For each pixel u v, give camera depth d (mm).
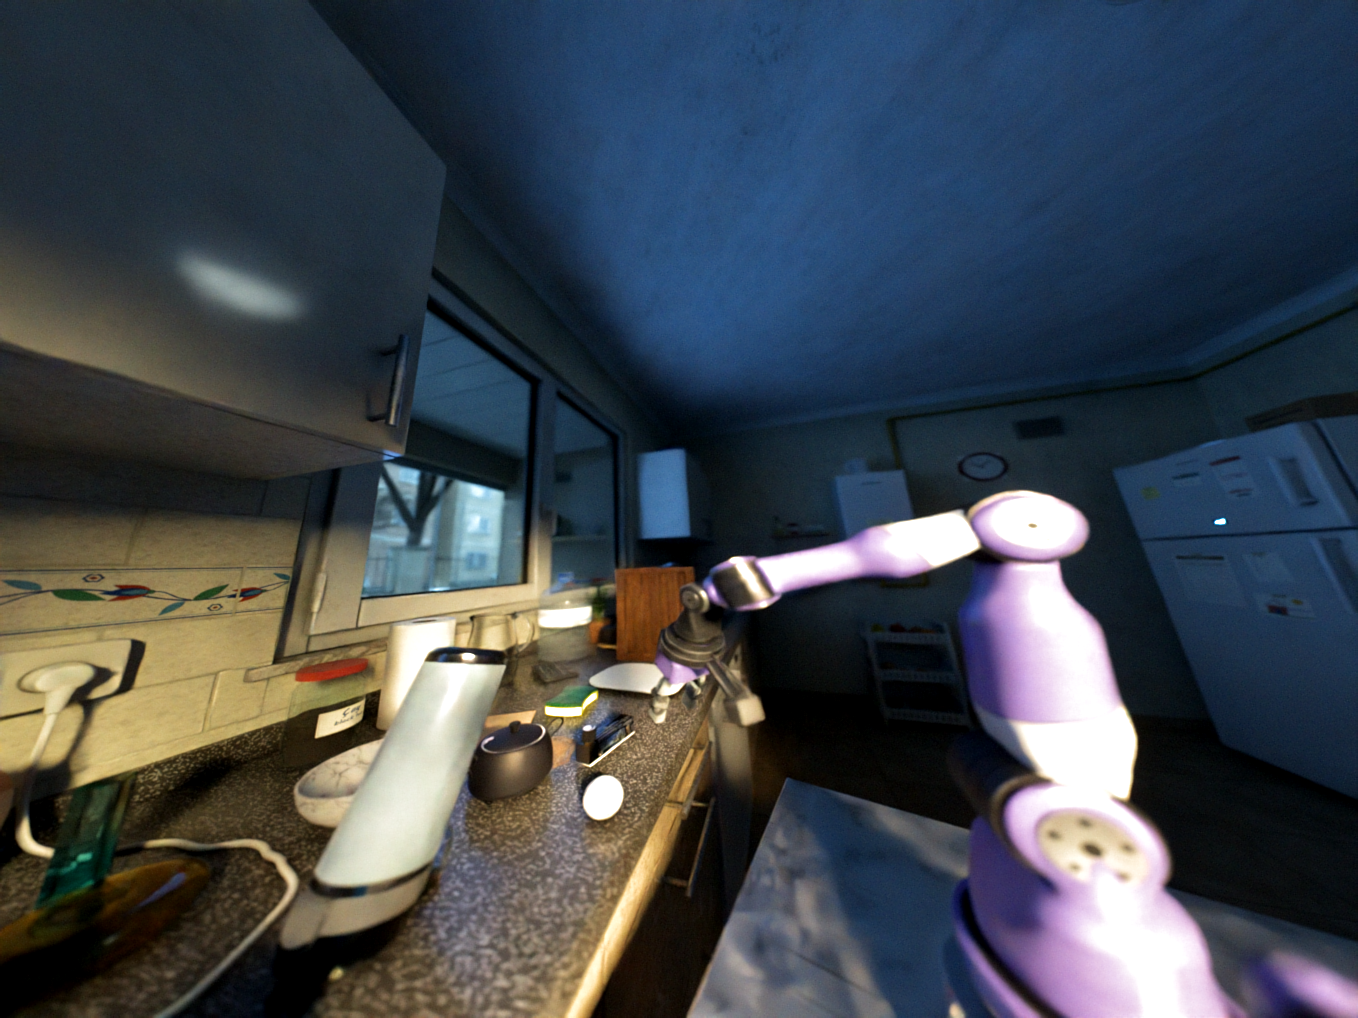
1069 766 187
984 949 200
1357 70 817
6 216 221
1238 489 1370
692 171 982
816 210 1103
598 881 282
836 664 2246
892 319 1621
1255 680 1397
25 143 230
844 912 296
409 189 503
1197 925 276
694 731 561
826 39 741
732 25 717
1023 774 197
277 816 371
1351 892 899
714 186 1023
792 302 1493
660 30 721
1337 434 1170
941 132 910
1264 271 1410
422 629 612
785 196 1058
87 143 253
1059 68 797
